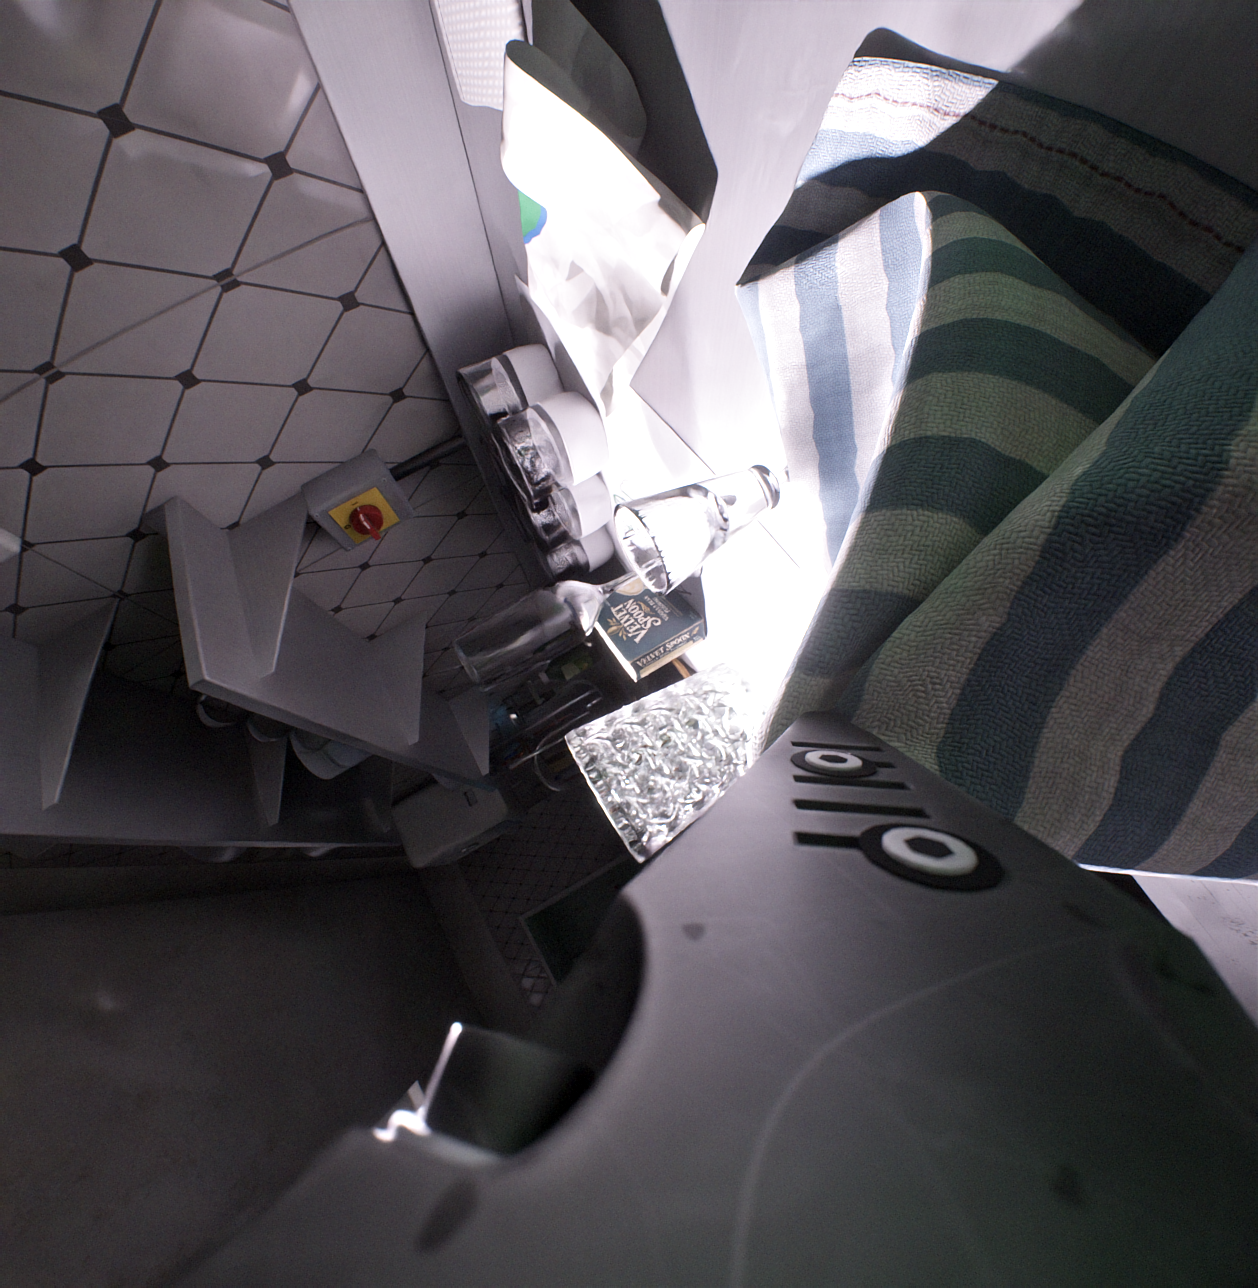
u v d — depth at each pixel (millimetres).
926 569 67
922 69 93
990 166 95
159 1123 949
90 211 264
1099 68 70
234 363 400
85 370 334
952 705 63
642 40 155
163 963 1204
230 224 317
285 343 412
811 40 110
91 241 277
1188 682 55
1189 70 61
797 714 68
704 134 160
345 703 633
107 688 565
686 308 233
